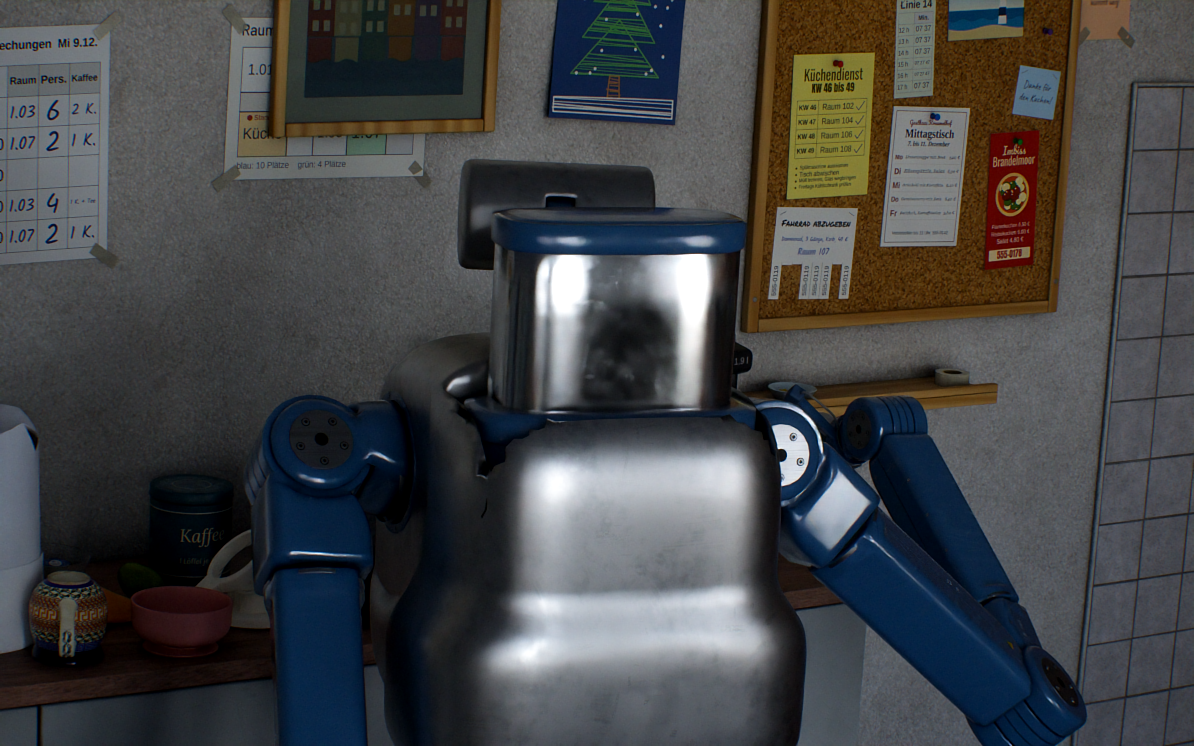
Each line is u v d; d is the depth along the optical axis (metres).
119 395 3.944
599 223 2.998
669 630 3.025
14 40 3.765
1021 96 4.679
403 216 4.128
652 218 3.038
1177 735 5.160
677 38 4.314
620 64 4.270
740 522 3.044
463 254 3.213
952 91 4.601
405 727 3.058
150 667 3.521
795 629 3.104
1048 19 4.680
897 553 3.396
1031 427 4.839
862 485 3.373
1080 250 4.824
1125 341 4.908
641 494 2.997
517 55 4.178
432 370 3.147
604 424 2.993
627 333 3.027
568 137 4.250
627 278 3.015
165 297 3.954
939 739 4.862
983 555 3.670
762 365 4.516
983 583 3.636
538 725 2.991
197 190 3.949
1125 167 4.841
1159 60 4.842
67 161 3.838
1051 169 4.742
